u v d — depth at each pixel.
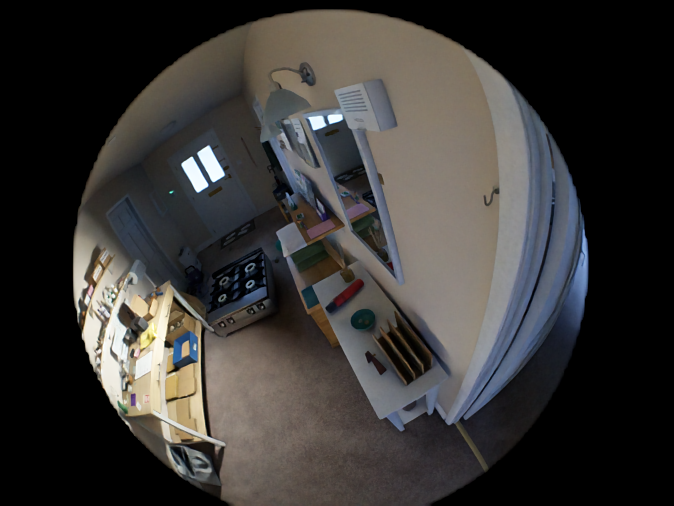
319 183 1.502
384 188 0.657
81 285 1.138
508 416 1.002
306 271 2.066
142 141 1.916
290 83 0.829
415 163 0.443
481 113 0.210
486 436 0.989
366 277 1.387
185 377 1.928
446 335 0.732
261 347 2.313
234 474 1.283
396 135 0.442
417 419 1.343
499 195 0.258
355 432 1.426
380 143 0.526
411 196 0.537
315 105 0.752
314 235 1.441
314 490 1.105
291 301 2.658
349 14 0.211
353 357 1.049
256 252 3.024
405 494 0.885
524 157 0.178
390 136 0.466
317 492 1.085
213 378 2.184
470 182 0.321
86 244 1.376
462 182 0.340
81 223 1.233
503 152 0.207
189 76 1.037
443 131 0.308
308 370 1.957
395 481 1.018
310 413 1.648
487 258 0.370
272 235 3.953
